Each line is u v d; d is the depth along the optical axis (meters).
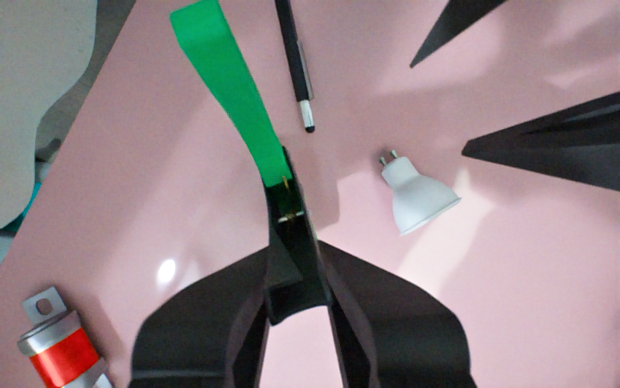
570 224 0.260
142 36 0.251
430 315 0.071
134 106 0.256
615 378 0.271
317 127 0.256
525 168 0.109
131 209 0.264
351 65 0.251
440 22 0.099
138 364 0.066
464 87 0.252
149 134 0.258
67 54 0.232
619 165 0.087
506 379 0.272
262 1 0.248
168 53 0.252
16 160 0.245
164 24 0.250
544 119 0.114
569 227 0.260
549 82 0.250
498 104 0.252
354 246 0.264
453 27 0.097
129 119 0.257
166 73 0.254
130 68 0.254
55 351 0.239
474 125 0.254
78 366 0.245
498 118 0.253
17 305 0.272
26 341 0.233
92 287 0.270
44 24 0.206
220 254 0.266
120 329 0.273
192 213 0.263
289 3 0.241
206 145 0.258
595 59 0.248
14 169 0.244
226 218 0.263
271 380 0.275
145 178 0.261
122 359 0.275
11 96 0.222
